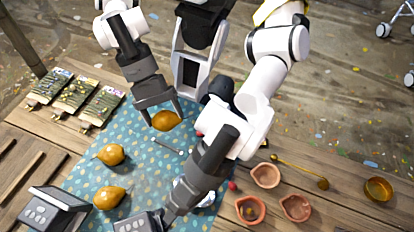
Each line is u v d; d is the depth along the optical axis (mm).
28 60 1178
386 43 2337
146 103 742
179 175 818
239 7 2573
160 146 900
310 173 856
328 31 2410
